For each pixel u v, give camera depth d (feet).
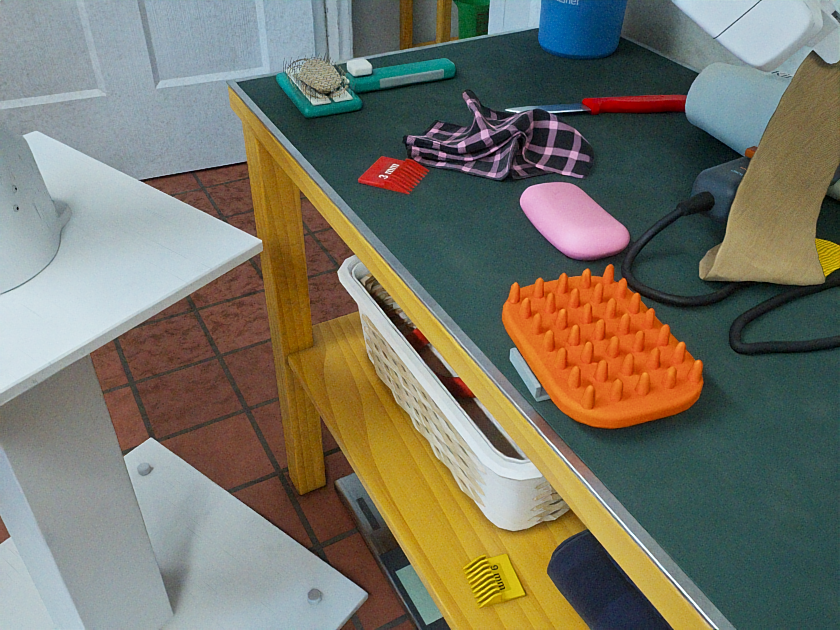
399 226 1.970
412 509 2.673
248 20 5.863
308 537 3.655
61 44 5.440
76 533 2.647
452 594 2.425
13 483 2.397
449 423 2.551
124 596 2.980
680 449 1.401
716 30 1.346
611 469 1.362
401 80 2.635
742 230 1.726
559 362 1.437
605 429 1.436
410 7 7.037
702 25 1.352
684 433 1.432
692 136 2.402
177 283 2.059
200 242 2.213
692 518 1.284
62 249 2.173
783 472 1.365
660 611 1.248
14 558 3.502
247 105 2.528
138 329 4.816
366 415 3.016
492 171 2.196
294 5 5.918
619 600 2.183
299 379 3.220
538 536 2.597
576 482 1.365
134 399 4.343
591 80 2.739
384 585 3.466
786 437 1.429
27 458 2.360
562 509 2.621
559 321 1.528
